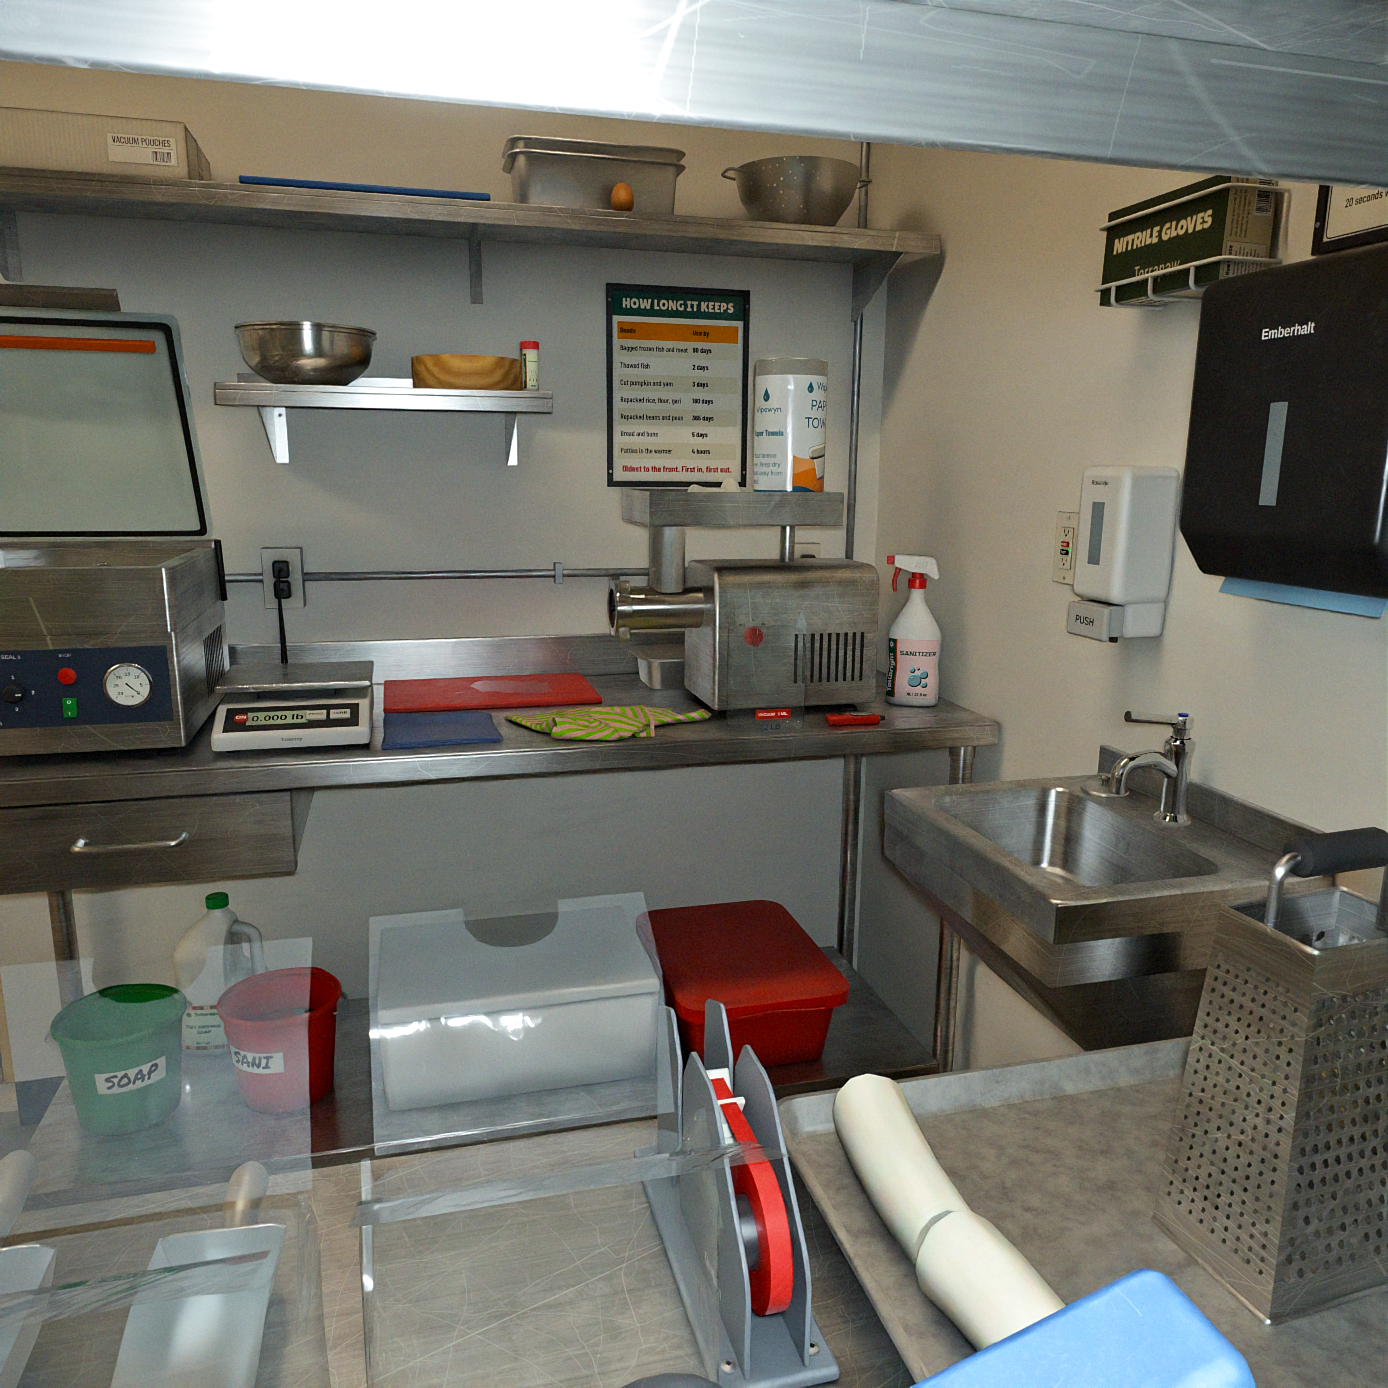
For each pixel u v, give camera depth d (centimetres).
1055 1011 133.7
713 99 19.4
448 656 223.6
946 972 206.5
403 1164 70.0
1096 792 156.7
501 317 215.2
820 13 19.6
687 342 225.2
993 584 197.4
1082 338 168.6
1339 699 124.9
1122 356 159.5
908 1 20.0
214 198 173.8
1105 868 151.4
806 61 19.7
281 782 163.3
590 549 229.3
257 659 214.0
